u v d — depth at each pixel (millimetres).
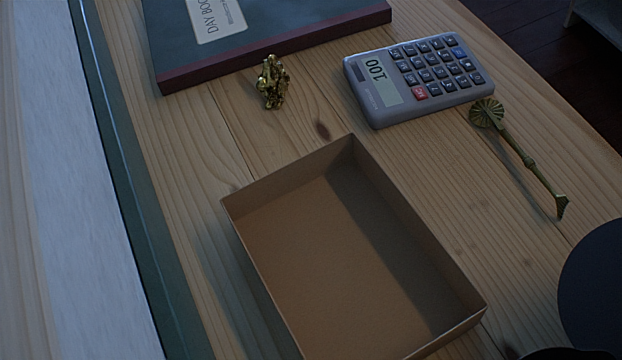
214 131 553
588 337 304
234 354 412
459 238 444
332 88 566
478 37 582
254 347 413
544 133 493
